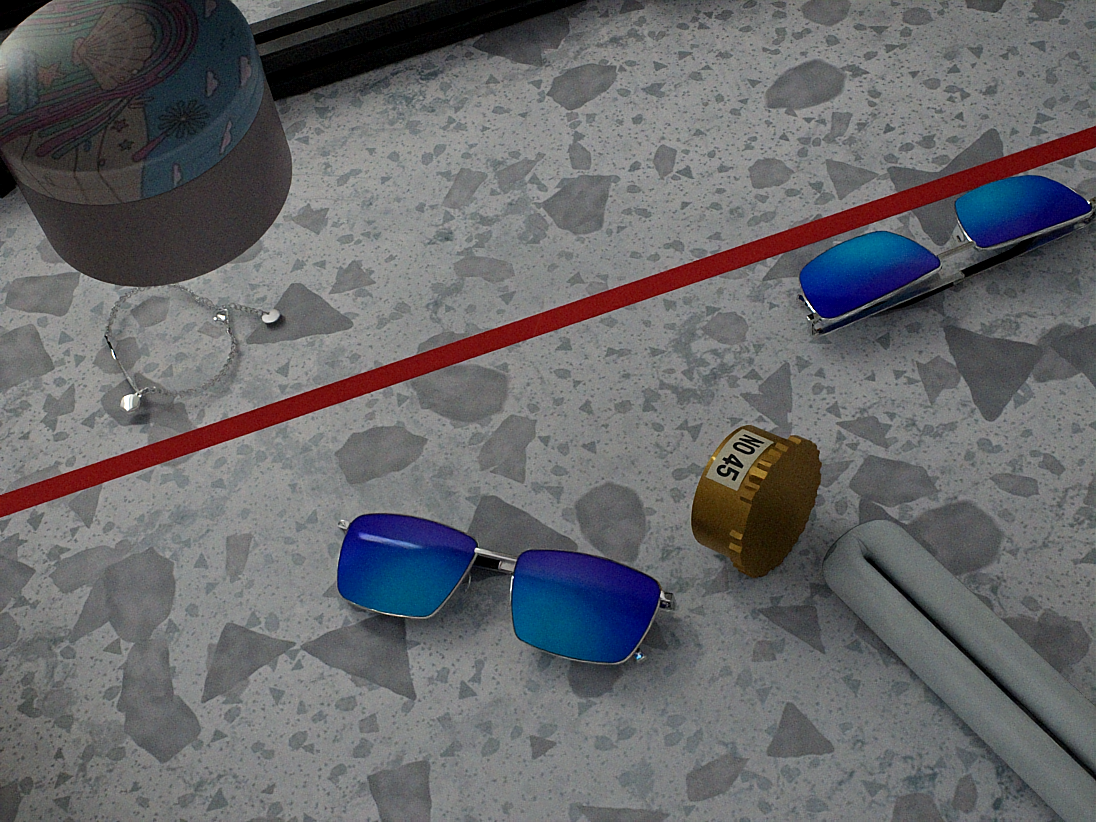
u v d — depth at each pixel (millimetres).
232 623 631
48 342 737
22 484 689
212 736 603
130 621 639
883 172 724
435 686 602
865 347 667
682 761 569
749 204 725
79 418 707
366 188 767
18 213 792
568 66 798
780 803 555
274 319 720
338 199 765
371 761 587
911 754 559
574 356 687
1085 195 699
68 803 595
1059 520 605
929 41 771
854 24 786
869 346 667
